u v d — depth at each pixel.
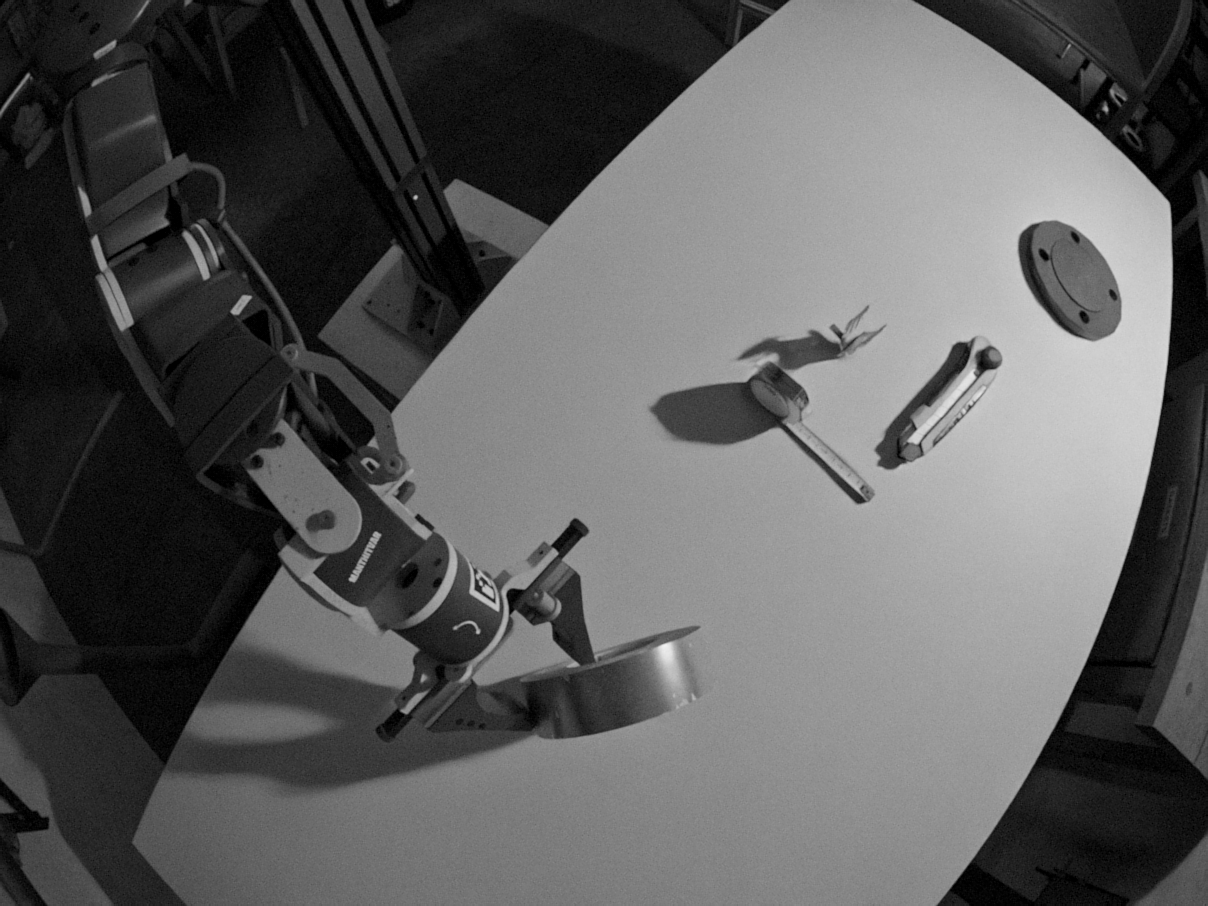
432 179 0.608
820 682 0.463
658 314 0.547
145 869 0.747
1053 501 0.488
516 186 1.487
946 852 0.413
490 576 0.345
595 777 0.453
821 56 0.634
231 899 0.418
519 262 0.566
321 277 1.453
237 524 1.299
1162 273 0.549
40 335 1.509
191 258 0.281
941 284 0.546
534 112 1.556
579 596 0.359
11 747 0.639
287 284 1.454
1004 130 0.604
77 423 1.401
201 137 1.659
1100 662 0.519
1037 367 0.521
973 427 0.509
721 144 0.595
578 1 1.701
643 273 0.558
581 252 0.566
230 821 0.443
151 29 0.225
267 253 1.486
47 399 1.435
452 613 0.283
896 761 0.441
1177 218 1.287
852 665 0.465
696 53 1.604
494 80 1.602
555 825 0.443
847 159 0.588
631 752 0.457
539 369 0.538
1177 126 1.017
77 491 1.345
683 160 0.590
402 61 1.660
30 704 0.830
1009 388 0.517
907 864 0.414
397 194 0.572
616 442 0.519
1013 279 0.547
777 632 0.476
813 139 0.595
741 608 0.482
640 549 0.497
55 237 1.637
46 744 0.783
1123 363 0.519
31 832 0.487
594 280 0.558
